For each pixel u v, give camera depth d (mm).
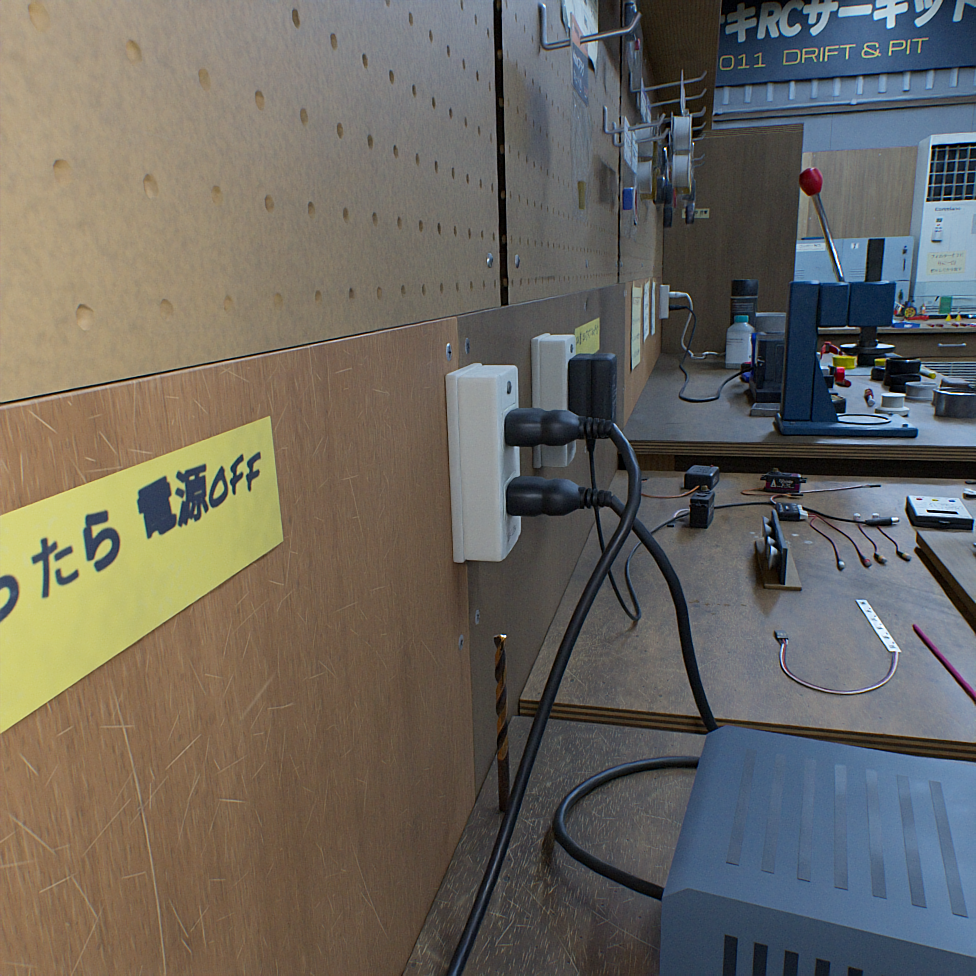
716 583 753
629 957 347
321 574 256
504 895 383
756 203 2275
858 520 907
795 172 2232
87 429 155
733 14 5836
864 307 1156
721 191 2288
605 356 568
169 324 178
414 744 350
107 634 161
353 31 265
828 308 1167
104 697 163
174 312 180
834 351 2192
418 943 357
